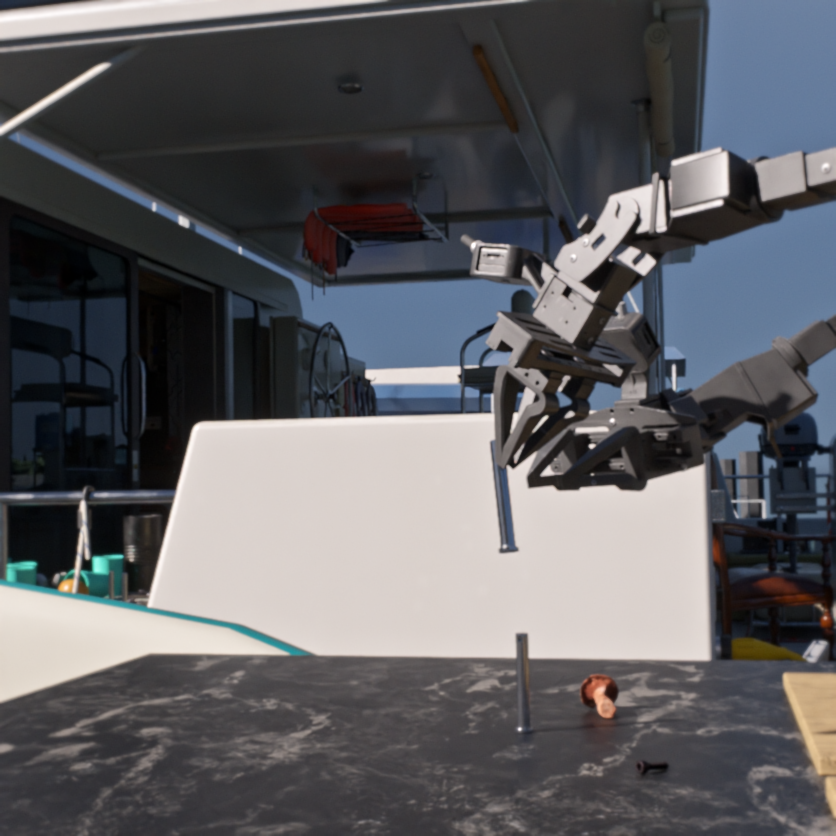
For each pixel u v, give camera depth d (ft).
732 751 3.432
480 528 7.410
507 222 20.768
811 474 21.024
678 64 12.628
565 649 7.277
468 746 3.559
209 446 7.781
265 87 13.433
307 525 7.629
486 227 21.149
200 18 11.459
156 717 4.089
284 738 3.717
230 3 11.403
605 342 3.333
